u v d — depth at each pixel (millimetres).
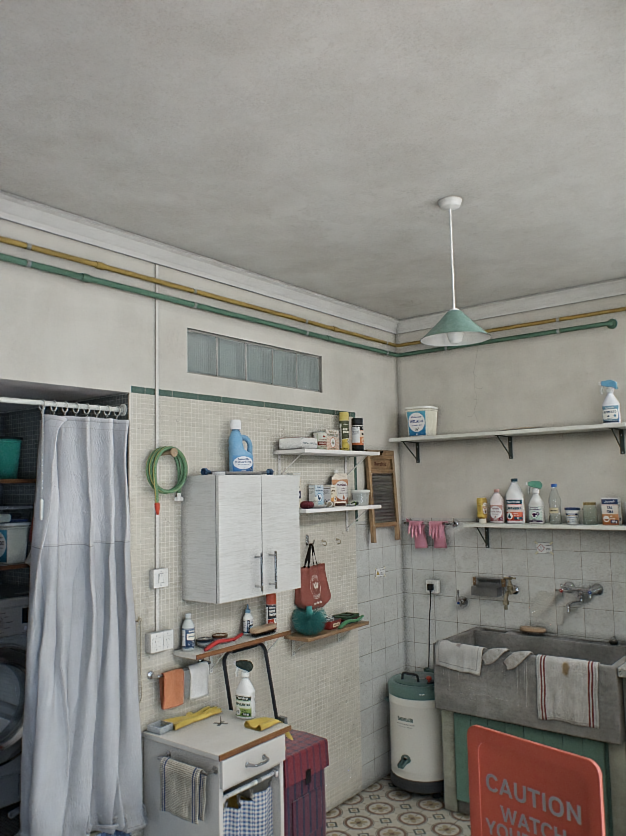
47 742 2524
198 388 3274
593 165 2409
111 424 2834
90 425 2843
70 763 2609
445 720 3811
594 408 3863
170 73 1825
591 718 3283
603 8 1608
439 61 1797
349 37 1694
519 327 4126
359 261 3389
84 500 2753
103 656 2747
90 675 2643
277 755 2846
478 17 1631
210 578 3000
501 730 3589
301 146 2231
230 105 1984
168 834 2767
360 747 4051
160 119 2051
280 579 3269
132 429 2965
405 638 4509
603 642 3738
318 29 1662
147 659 2939
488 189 2588
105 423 2832
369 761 4110
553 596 3941
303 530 3794
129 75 1830
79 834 2579
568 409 3950
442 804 3839
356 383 4289
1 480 3164
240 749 2692
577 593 3861
